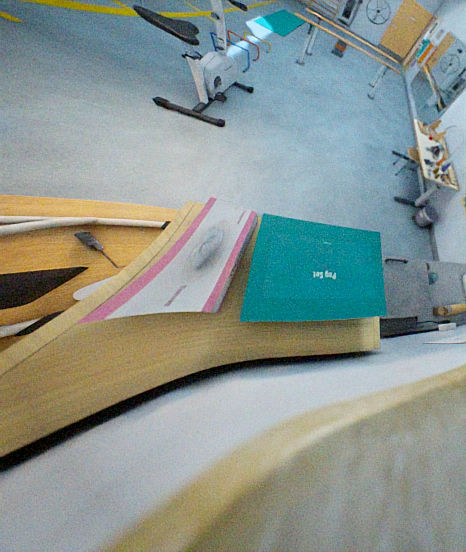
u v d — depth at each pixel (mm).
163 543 59
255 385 232
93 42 1656
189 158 1551
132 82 1615
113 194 1201
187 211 382
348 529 71
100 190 1189
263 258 344
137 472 147
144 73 1707
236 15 3036
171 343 287
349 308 393
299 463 69
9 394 246
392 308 1020
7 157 1147
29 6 1610
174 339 290
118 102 1486
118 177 1252
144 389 265
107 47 1684
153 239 761
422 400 107
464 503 93
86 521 131
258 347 342
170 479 129
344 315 379
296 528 65
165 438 171
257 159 2000
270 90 2616
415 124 3076
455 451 101
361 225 2405
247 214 413
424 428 98
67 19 1671
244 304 286
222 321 330
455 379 128
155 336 284
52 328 264
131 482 141
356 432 82
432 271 1546
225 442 140
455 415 111
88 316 241
